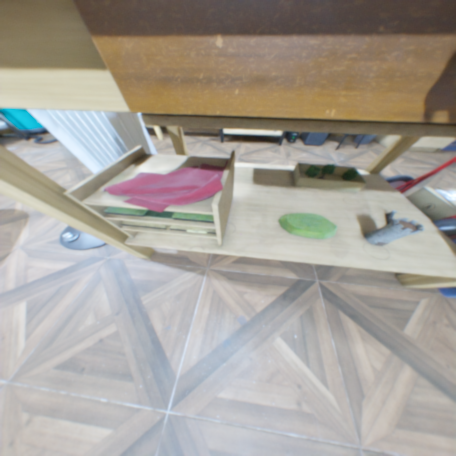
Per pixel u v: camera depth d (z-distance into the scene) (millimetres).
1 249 708
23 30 97
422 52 78
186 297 565
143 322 509
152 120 139
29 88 127
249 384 411
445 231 667
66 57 107
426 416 375
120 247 533
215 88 101
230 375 423
